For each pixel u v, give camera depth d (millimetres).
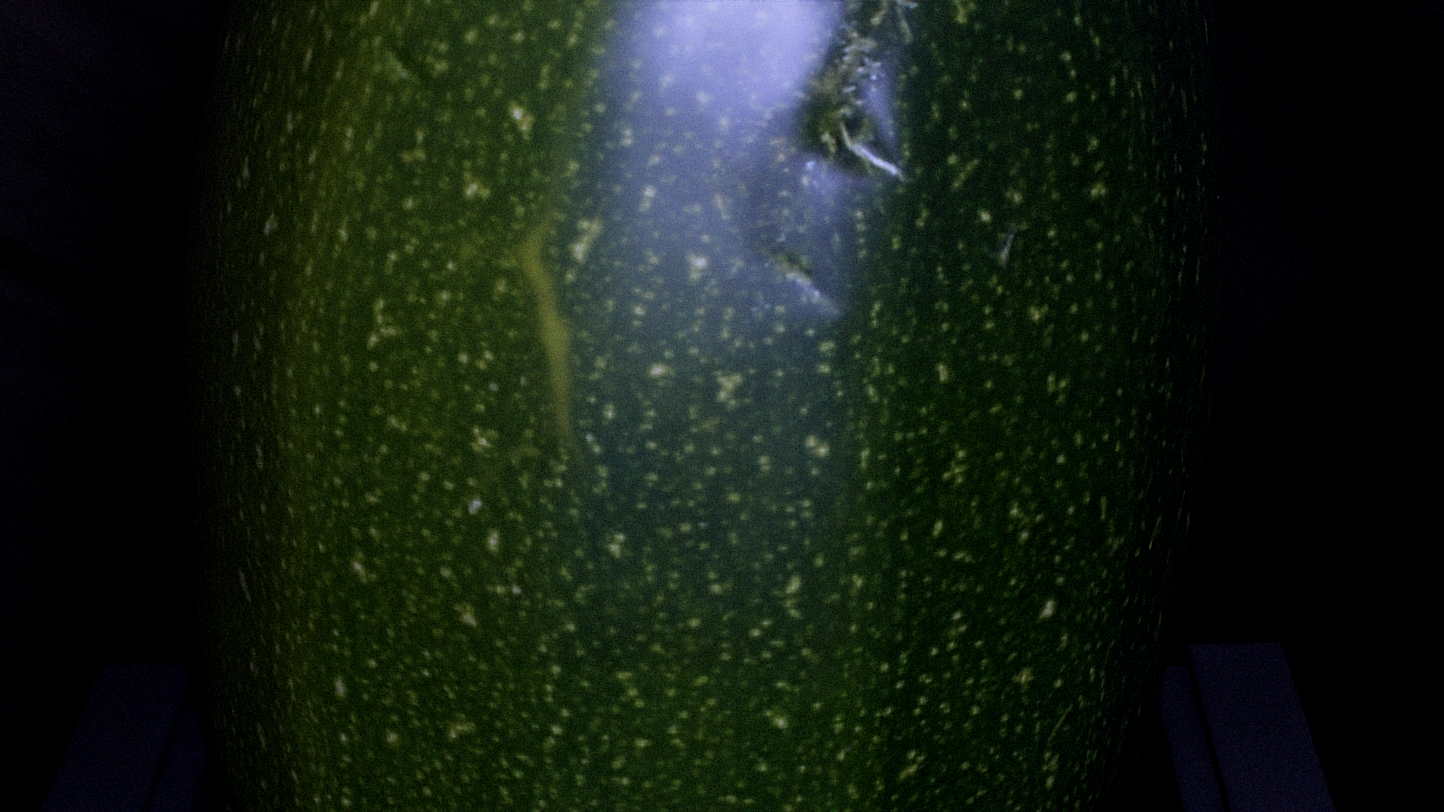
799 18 160
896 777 173
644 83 160
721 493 164
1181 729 192
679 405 163
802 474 164
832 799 172
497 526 166
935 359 164
